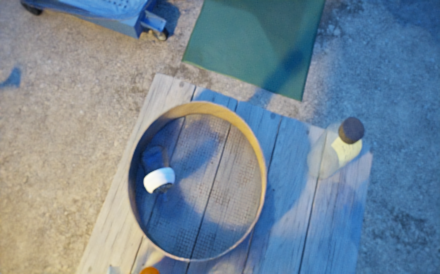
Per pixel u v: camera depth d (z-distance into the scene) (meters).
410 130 1.755
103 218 0.834
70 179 1.710
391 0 2.030
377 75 1.865
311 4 2.032
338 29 1.970
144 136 0.844
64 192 1.688
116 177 0.867
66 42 1.983
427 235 1.582
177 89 0.947
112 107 1.837
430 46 1.919
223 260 0.795
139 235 0.818
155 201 0.831
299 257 0.794
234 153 0.881
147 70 1.908
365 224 1.605
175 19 2.020
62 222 1.640
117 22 1.815
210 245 0.807
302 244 0.803
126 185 0.784
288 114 1.800
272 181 0.855
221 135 0.884
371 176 1.680
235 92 1.850
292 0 2.046
